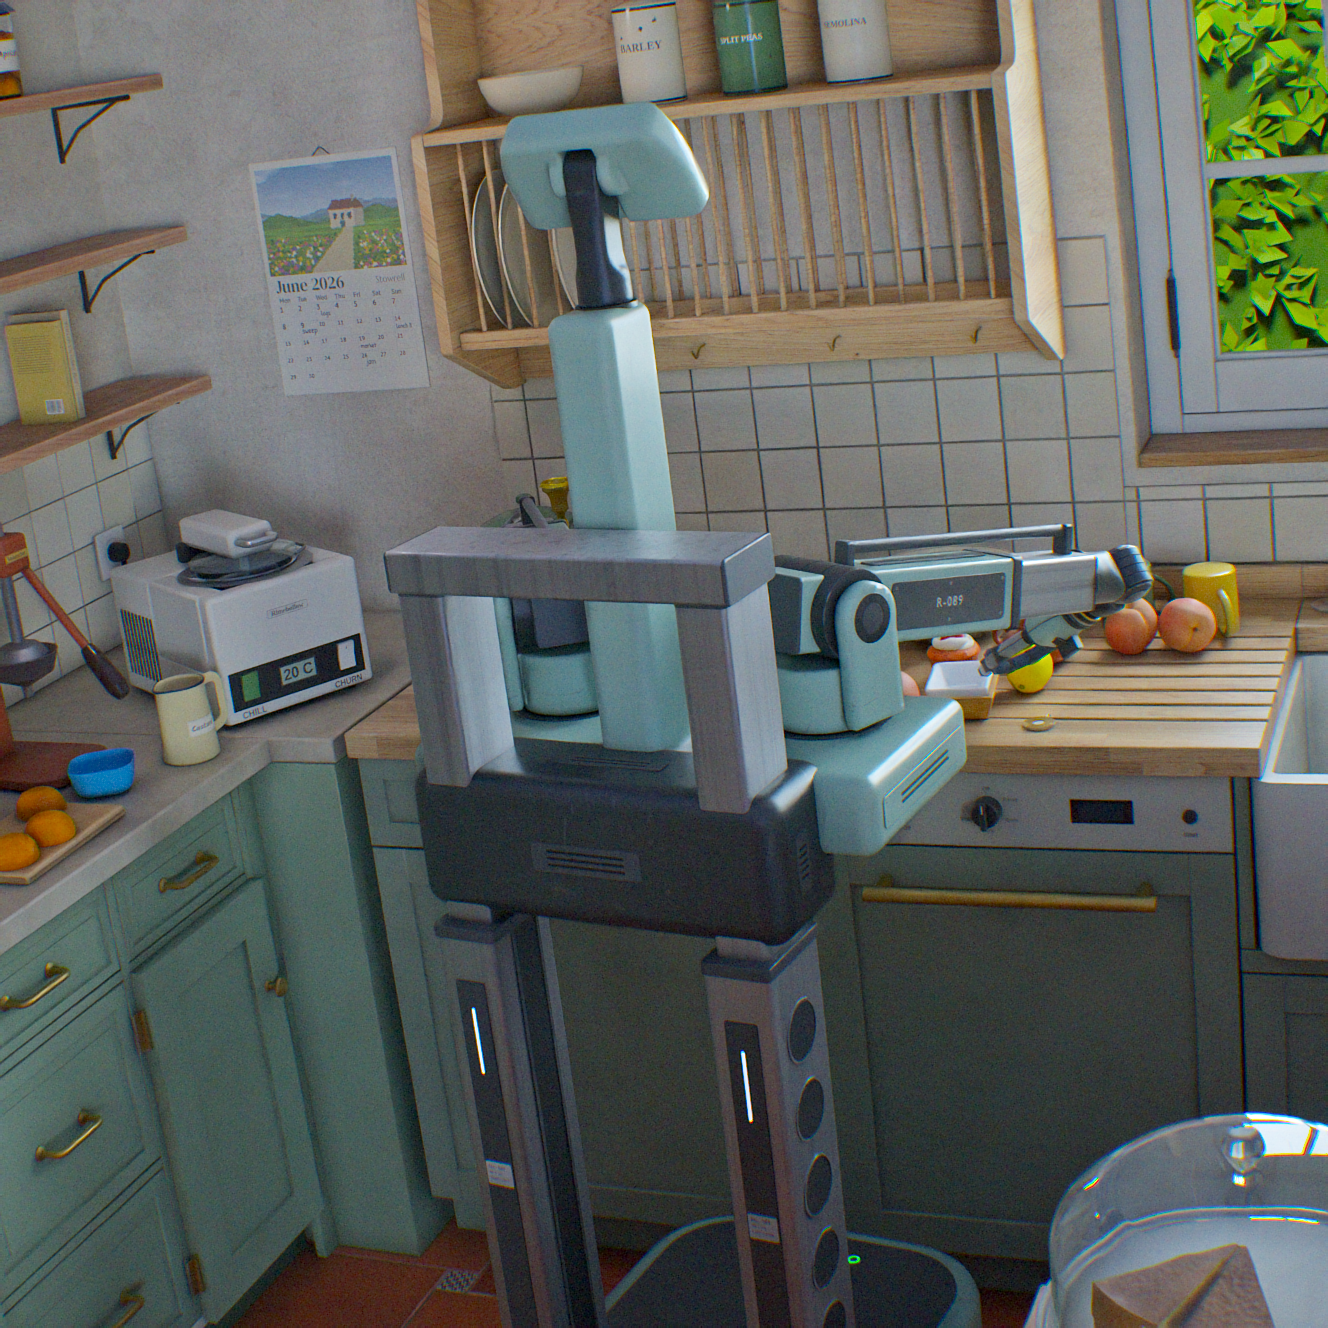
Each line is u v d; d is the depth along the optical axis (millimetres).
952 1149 3037
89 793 3106
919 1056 3019
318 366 3852
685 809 2246
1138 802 2779
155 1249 3052
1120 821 2795
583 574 2231
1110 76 3173
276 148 3776
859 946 3012
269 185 3795
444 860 2437
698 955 3124
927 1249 2831
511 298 3498
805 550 3558
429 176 3378
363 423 3851
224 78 3781
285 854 3341
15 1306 2760
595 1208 3313
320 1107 3452
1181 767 2718
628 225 3545
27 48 3752
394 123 3669
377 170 3701
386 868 3300
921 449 3429
